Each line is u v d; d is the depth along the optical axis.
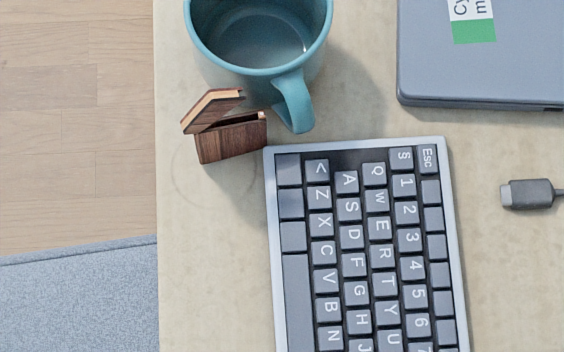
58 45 1.589
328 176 0.753
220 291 0.749
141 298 1.014
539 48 0.775
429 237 0.741
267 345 0.739
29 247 1.506
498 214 0.766
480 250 0.759
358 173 0.758
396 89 0.784
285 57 0.790
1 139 1.549
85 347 1.001
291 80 0.706
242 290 0.750
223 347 0.739
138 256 1.032
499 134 0.782
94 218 1.518
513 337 0.742
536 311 0.747
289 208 0.746
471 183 0.772
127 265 1.028
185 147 0.778
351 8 0.809
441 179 0.758
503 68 0.771
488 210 0.767
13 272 1.029
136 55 1.586
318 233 0.742
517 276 0.754
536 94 0.766
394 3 0.810
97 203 1.524
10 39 1.592
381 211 0.747
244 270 0.753
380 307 0.728
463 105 0.778
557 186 0.772
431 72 0.770
